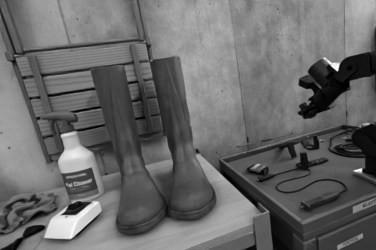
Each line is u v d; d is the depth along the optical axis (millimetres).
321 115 997
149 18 716
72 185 554
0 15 570
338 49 969
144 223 380
